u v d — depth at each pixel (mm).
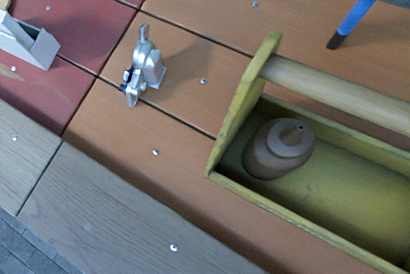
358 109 217
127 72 509
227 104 509
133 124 561
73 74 610
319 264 450
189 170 522
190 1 542
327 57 465
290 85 234
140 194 498
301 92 233
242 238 487
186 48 538
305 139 343
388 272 390
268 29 496
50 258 1629
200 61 529
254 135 390
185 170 524
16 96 653
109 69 585
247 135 488
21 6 665
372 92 213
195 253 463
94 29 602
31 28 603
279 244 469
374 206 427
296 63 230
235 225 492
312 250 454
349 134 397
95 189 525
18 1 669
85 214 528
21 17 663
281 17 491
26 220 567
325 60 466
